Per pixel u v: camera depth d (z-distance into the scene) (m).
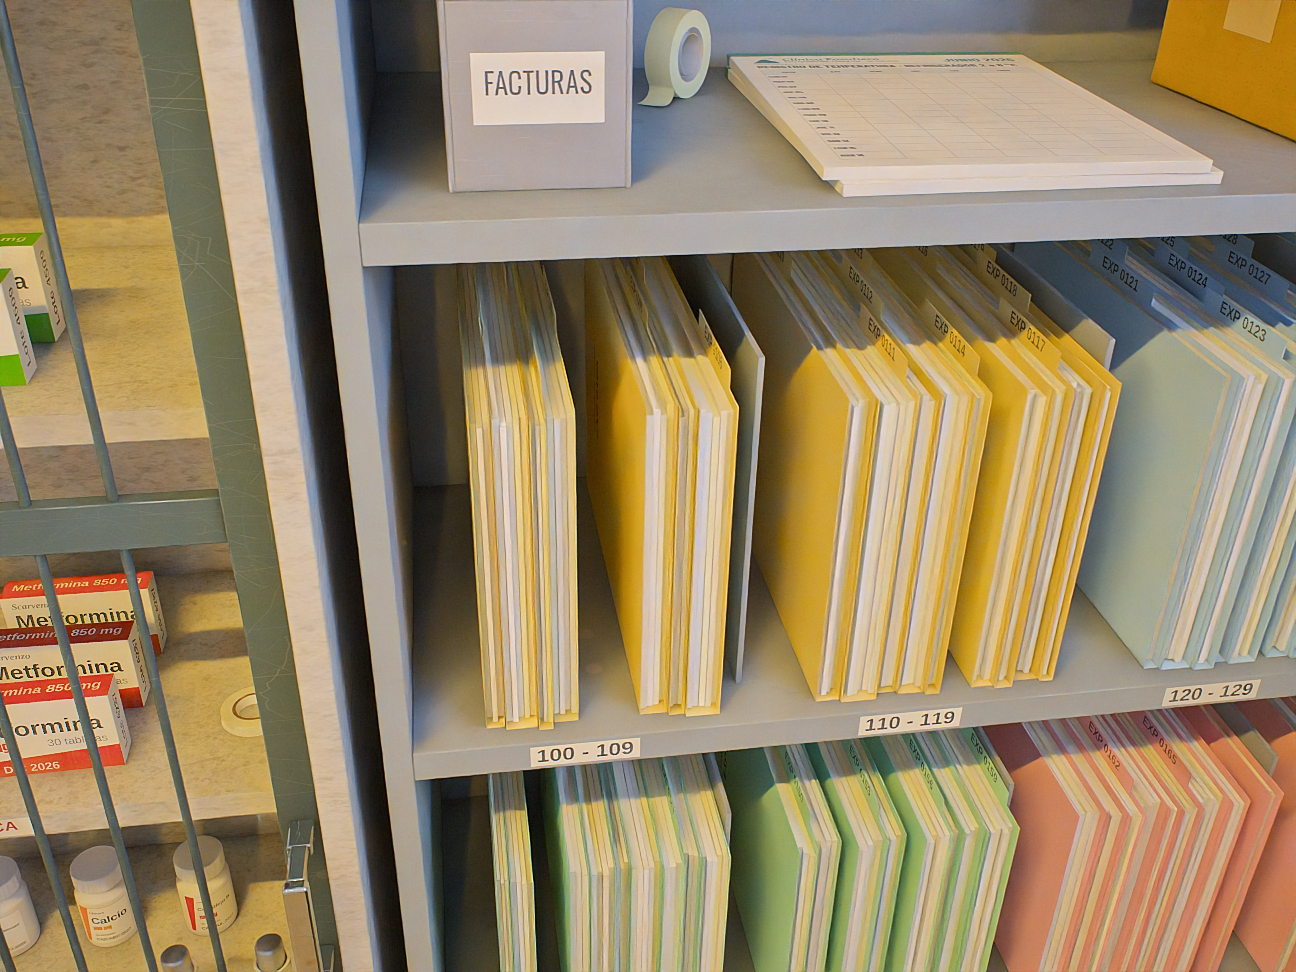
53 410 0.687
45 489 1.001
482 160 0.640
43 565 0.695
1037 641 0.844
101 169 0.884
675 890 0.905
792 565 0.861
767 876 1.000
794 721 0.810
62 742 0.841
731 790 1.123
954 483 0.757
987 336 0.812
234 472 0.675
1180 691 0.851
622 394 0.795
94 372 0.729
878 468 0.739
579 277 0.983
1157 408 0.823
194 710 0.910
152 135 0.877
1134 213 0.663
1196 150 0.743
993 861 0.945
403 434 0.934
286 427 0.627
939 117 0.743
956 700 0.828
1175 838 0.950
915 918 0.955
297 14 0.550
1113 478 0.885
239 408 0.657
